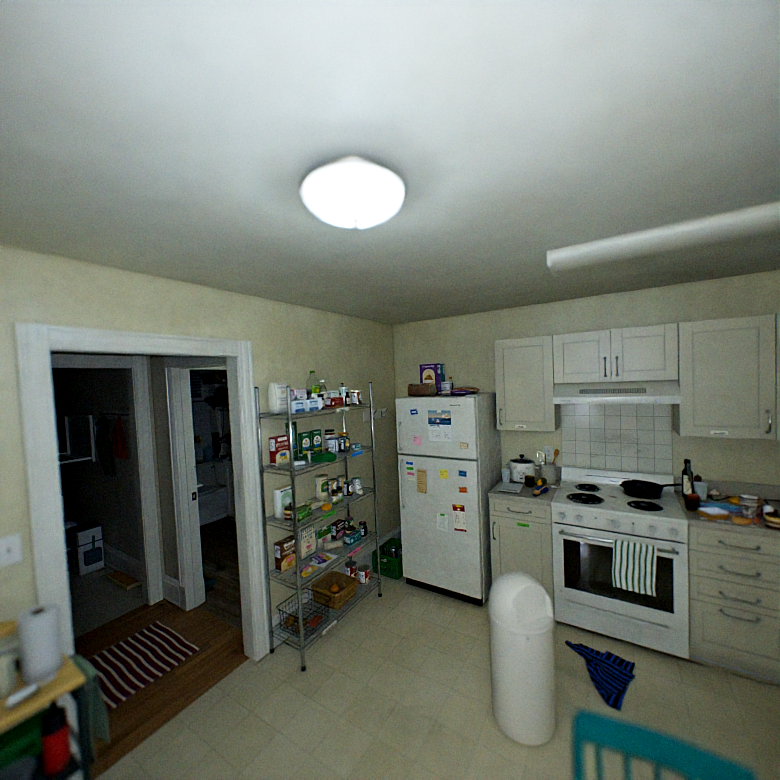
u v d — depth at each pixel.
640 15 0.611
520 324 3.200
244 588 2.386
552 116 0.843
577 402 2.591
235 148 0.908
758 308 2.381
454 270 2.027
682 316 2.594
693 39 0.660
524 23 0.616
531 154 0.986
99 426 3.542
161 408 3.010
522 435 3.243
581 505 2.443
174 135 0.851
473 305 3.047
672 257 1.960
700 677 2.088
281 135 0.868
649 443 2.736
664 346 2.406
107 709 2.038
